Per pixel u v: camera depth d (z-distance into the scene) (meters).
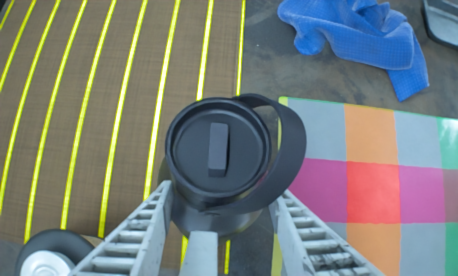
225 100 0.176
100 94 0.422
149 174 0.396
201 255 0.151
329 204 0.402
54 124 0.405
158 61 0.443
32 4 0.463
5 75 0.421
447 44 0.492
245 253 0.379
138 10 0.468
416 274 0.381
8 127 0.398
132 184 0.391
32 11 0.459
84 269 0.103
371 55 0.446
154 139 0.409
